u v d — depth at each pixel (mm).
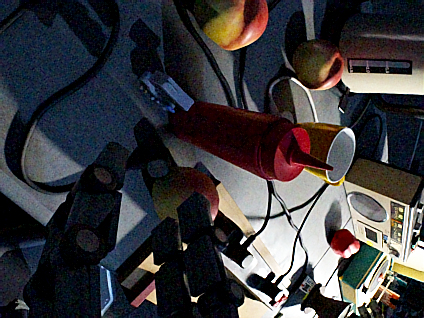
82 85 240
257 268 432
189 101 239
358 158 643
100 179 101
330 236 698
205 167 367
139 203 323
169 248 153
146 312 1356
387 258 913
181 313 125
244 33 260
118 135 282
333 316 663
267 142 189
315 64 358
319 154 361
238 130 211
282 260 575
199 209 151
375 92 440
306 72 373
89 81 247
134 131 292
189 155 346
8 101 207
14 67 201
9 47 194
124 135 286
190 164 351
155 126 306
